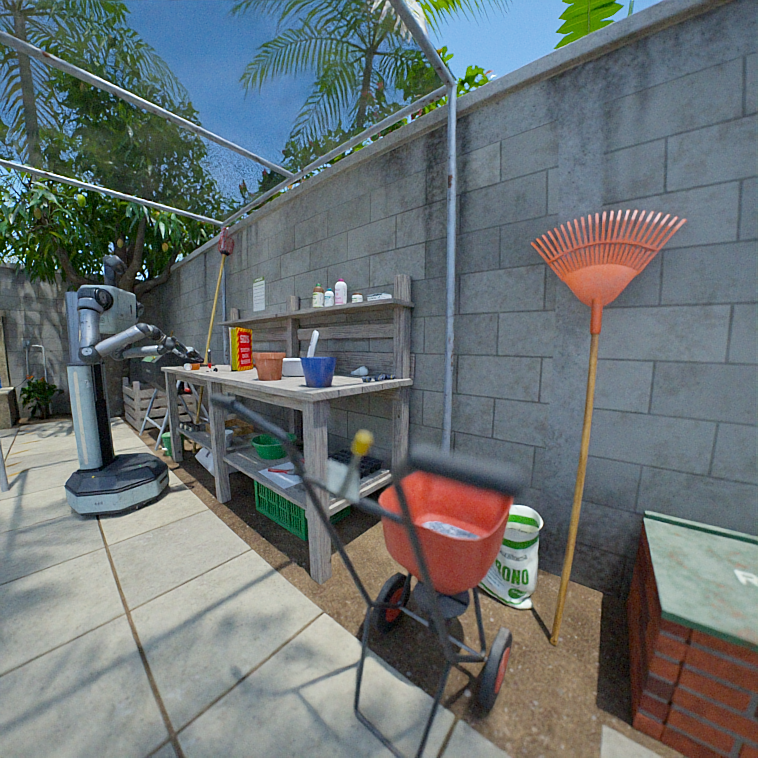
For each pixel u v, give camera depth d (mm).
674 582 697
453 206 1334
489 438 1403
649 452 1013
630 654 853
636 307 1004
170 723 679
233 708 725
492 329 1350
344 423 2032
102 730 642
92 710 682
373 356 1790
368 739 672
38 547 1288
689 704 599
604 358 1083
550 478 1241
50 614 948
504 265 1288
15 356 3668
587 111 1023
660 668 633
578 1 1672
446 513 1009
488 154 1275
